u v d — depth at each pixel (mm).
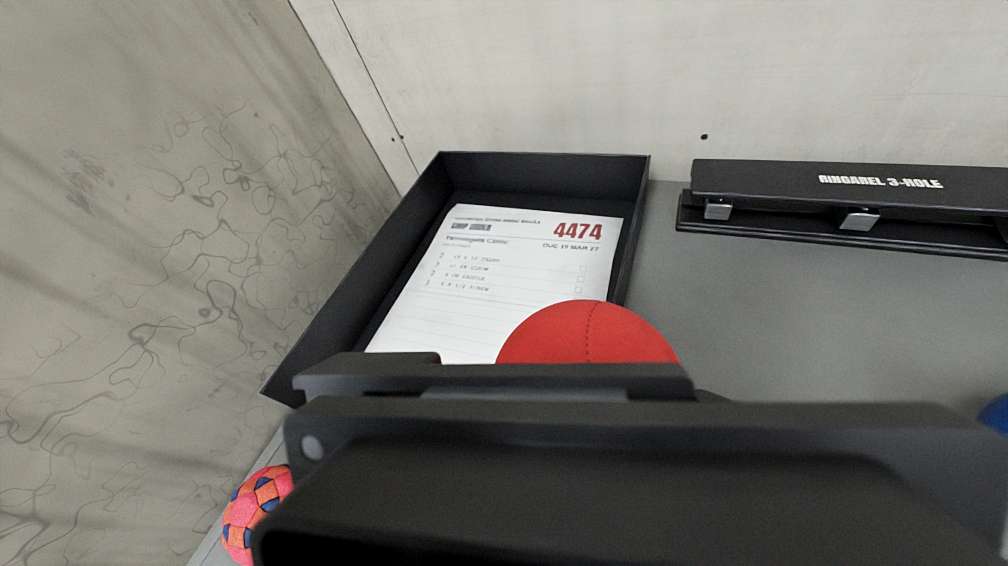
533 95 399
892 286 279
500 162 426
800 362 263
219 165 384
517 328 122
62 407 304
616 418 51
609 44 329
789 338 275
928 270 280
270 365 479
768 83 304
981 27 228
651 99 353
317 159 490
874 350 255
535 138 443
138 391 353
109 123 302
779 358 268
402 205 402
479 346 332
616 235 375
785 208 331
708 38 296
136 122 318
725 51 298
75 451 316
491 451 52
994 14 221
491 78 402
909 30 244
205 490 428
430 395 71
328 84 484
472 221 444
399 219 402
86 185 296
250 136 407
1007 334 239
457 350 335
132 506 362
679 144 378
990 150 277
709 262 334
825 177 289
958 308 257
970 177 259
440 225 456
